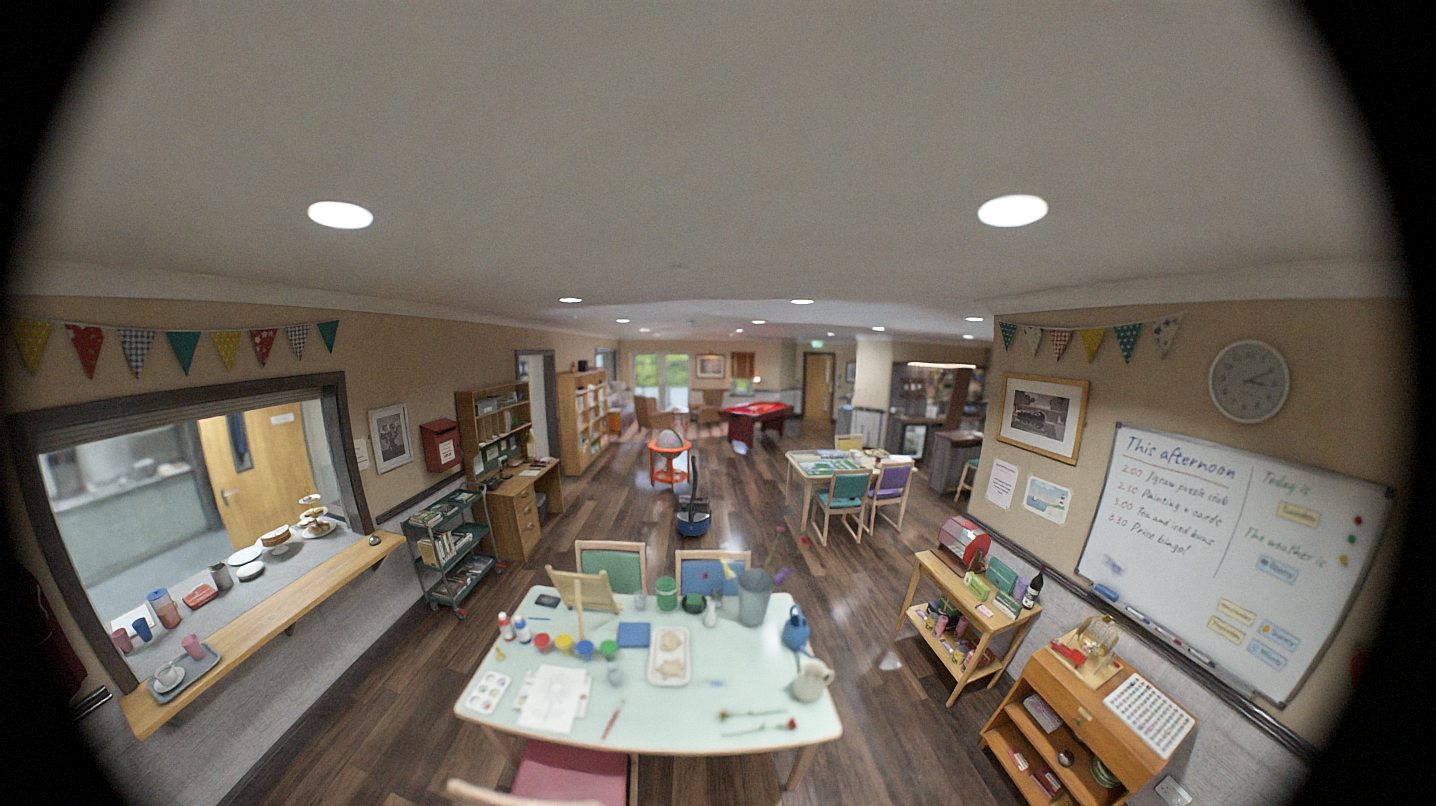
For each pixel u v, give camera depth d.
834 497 3.113
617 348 8.786
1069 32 0.129
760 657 1.163
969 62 0.239
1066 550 1.043
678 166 0.619
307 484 1.952
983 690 1.204
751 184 0.696
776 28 0.261
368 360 1.531
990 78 0.250
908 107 0.361
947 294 1.687
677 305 2.862
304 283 0.931
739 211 0.861
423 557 1.737
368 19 0.135
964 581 1.440
